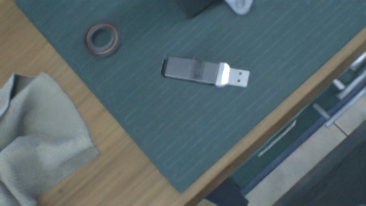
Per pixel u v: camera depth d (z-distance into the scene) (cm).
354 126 118.0
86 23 40.2
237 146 35.4
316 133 119.3
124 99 37.7
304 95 35.6
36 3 41.7
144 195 35.7
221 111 36.0
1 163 33.7
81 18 40.4
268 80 36.0
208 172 35.3
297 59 36.0
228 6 38.2
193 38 38.0
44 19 41.0
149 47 38.5
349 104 69.2
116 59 38.7
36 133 38.5
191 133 36.0
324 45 35.8
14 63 40.8
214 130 35.7
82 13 40.5
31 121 38.8
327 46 35.8
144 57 38.4
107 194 36.3
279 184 117.7
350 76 74.9
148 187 35.8
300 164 118.0
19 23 41.8
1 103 37.1
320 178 115.9
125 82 38.1
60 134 38.2
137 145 36.9
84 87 39.0
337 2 36.6
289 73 35.8
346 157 116.0
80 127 37.9
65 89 39.3
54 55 40.3
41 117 38.9
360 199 113.0
